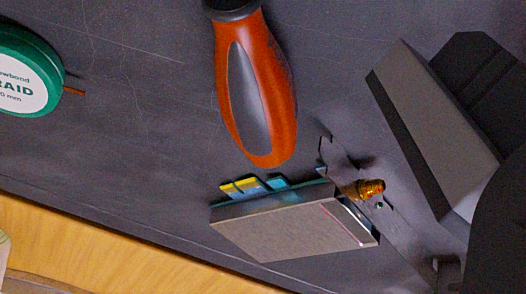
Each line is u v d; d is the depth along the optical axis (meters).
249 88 0.175
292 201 0.257
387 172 0.241
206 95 0.218
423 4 0.163
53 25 0.197
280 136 0.196
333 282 0.347
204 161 0.258
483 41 0.059
